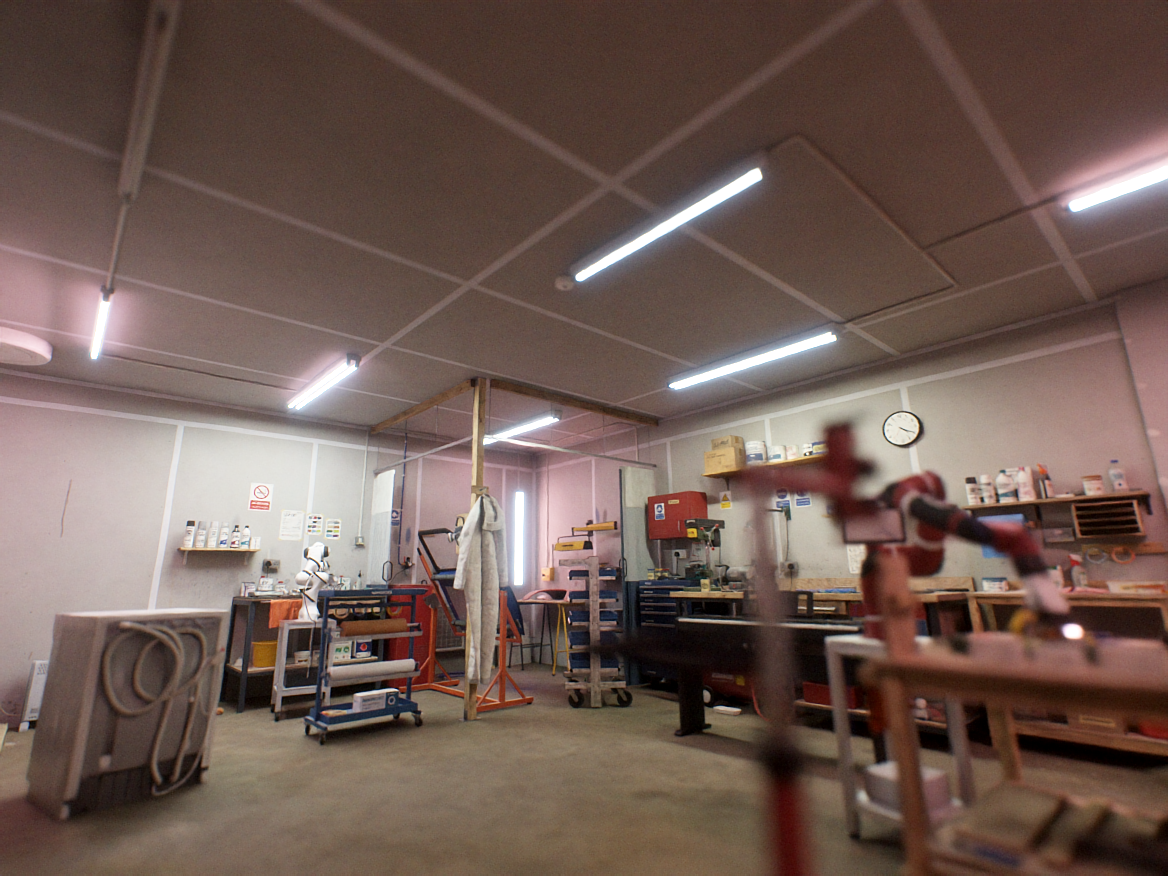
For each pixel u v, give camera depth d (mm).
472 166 2465
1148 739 3040
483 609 4483
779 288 3548
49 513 4694
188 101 2114
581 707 4761
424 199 2675
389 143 2329
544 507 7765
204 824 2550
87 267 3209
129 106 2132
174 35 1858
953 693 1483
